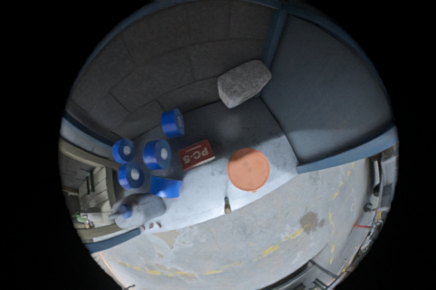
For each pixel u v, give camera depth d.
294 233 0.581
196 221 0.423
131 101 0.324
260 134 0.561
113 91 0.210
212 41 0.260
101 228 0.181
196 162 0.464
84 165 0.291
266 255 0.530
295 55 0.251
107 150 0.438
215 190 0.471
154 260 0.446
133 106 0.355
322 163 0.320
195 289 0.367
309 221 0.605
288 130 0.542
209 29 0.201
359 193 0.643
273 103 0.565
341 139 0.240
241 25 0.205
